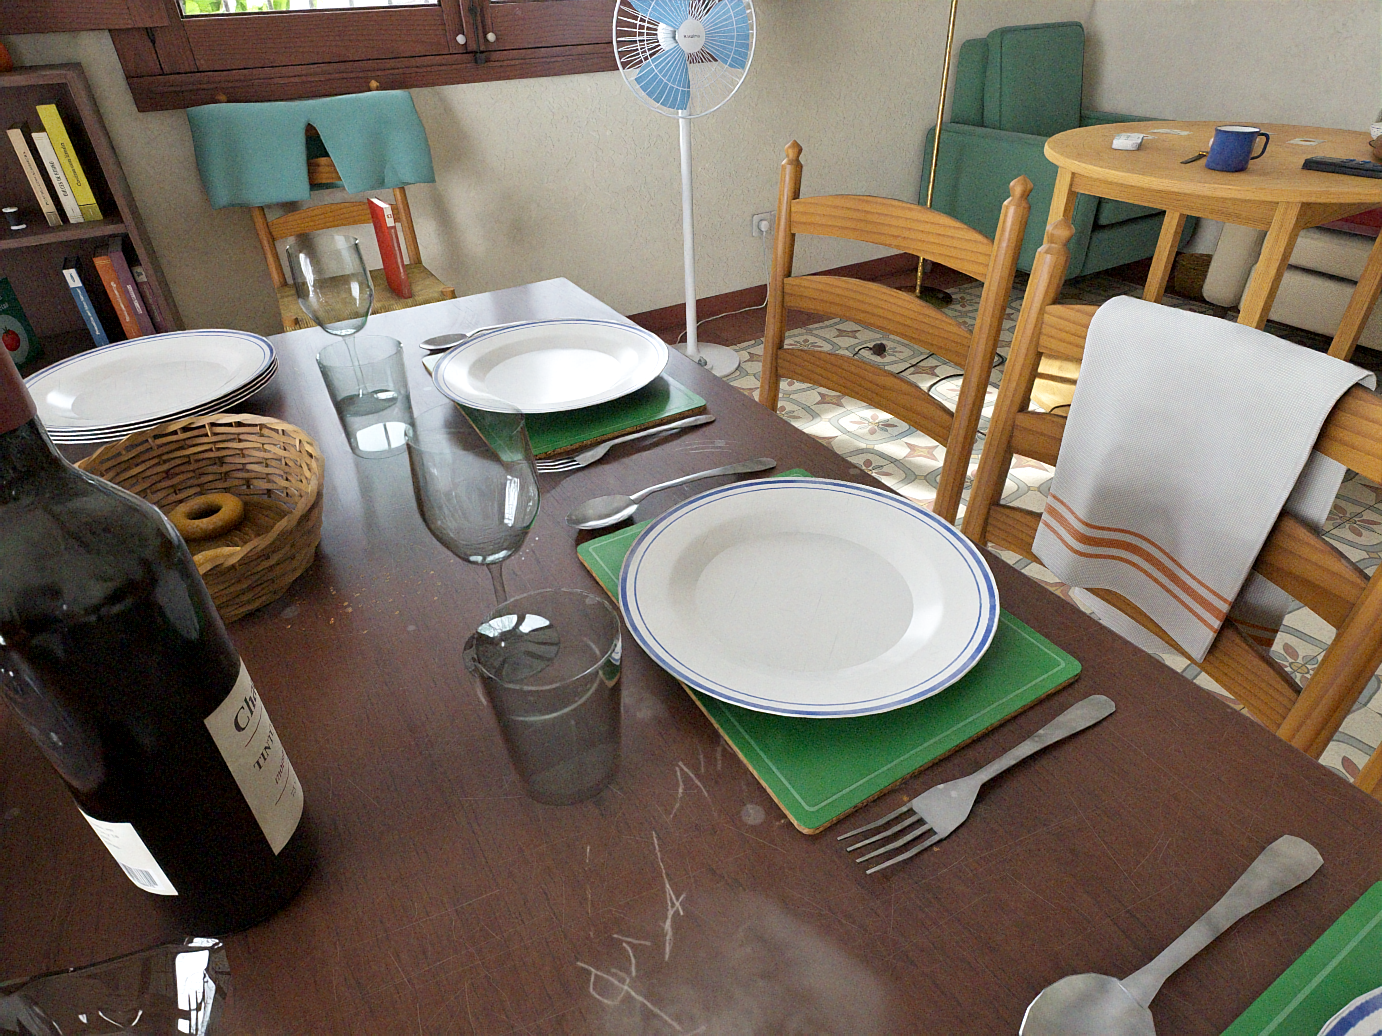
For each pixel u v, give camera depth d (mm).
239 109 2024
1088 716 461
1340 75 2797
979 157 3082
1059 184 2065
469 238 2562
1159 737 452
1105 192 1979
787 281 1273
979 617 501
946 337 1088
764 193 3046
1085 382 789
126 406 815
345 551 625
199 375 876
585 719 476
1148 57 3318
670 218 2893
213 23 1980
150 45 1939
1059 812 414
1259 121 3048
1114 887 379
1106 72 3483
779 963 355
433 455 748
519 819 420
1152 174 1733
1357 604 620
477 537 635
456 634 541
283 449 669
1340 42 2769
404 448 761
